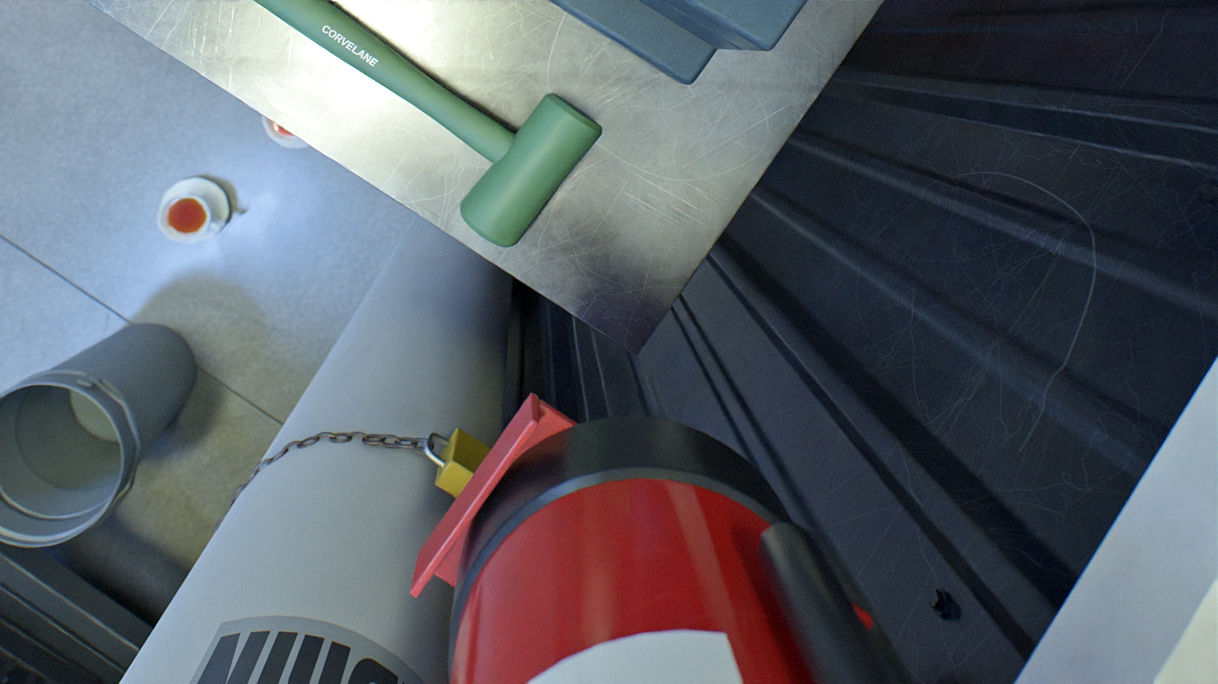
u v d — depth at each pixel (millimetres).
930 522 263
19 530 980
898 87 491
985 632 237
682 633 168
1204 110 273
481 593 214
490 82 427
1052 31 409
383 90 426
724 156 423
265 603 349
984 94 400
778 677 160
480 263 930
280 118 425
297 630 333
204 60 428
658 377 559
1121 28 362
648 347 611
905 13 594
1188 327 243
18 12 1300
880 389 343
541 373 817
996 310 317
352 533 401
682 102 426
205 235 1249
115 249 1261
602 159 423
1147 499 205
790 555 180
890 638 263
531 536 217
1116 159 314
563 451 247
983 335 312
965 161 403
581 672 163
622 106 426
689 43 407
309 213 1268
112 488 1045
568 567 197
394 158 423
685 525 206
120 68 1291
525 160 379
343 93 426
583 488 227
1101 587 201
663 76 427
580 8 409
